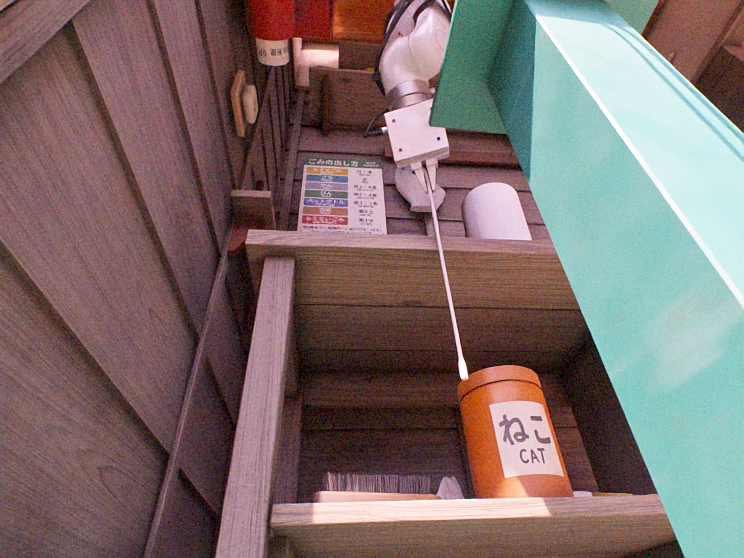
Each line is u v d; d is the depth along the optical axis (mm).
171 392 536
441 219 1369
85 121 346
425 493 505
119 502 413
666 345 228
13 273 274
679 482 216
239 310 896
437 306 762
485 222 828
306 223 1288
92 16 344
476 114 543
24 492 283
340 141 1597
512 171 1581
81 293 339
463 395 610
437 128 709
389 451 897
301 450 882
